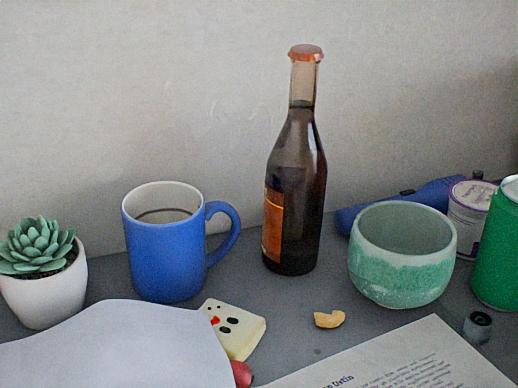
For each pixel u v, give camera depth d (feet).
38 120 1.905
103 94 1.923
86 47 1.828
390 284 1.829
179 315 1.863
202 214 1.900
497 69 2.330
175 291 1.973
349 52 2.102
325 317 1.892
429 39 2.167
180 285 1.965
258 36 1.972
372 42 2.107
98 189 2.099
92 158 2.030
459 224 2.109
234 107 2.086
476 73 2.311
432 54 2.206
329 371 1.763
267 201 1.995
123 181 2.112
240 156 2.199
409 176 2.490
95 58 1.854
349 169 2.378
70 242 1.893
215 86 2.023
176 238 1.856
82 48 1.826
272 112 2.140
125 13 1.808
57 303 1.838
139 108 1.985
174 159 2.125
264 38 1.982
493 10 2.180
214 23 1.906
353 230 1.905
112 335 1.661
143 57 1.897
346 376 1.747
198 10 1.868
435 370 1.757
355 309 1.977
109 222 2.184
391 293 1.847
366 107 2.246
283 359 1.807
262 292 2.052
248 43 1.975
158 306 1.868
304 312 1.969
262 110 2.124
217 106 2.065
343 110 2.223
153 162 2.107
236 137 2.152
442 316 1.942
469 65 2.281
